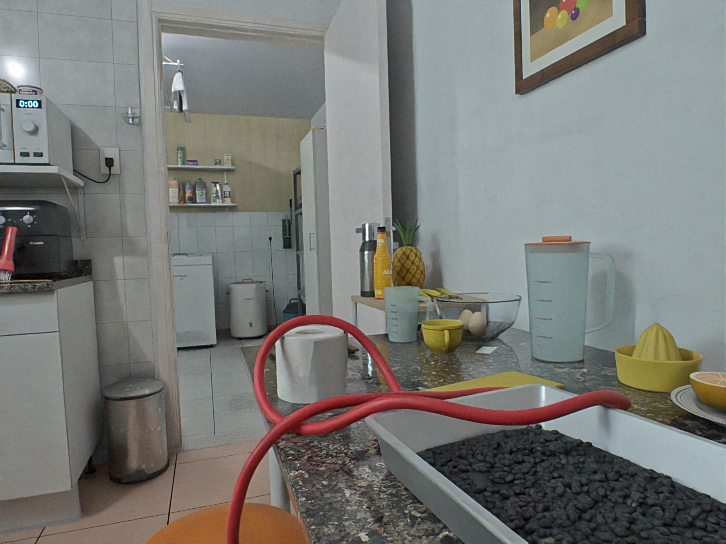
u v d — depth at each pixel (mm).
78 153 2072
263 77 4271
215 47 3598
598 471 417
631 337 901
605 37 896
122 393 1950
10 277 1763
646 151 851
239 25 2280
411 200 1830
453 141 1505
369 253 1511
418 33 1701
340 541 351
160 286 2205
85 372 1903
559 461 442
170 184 5096
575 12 969
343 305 2282
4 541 1567
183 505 1788
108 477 2027
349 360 923
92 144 2089
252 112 5348
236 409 2880
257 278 5598
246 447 2314
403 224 1914
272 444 537
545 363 852
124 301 2162
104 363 2144
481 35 1327
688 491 373
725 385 547
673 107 796
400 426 487
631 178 884
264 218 5595
